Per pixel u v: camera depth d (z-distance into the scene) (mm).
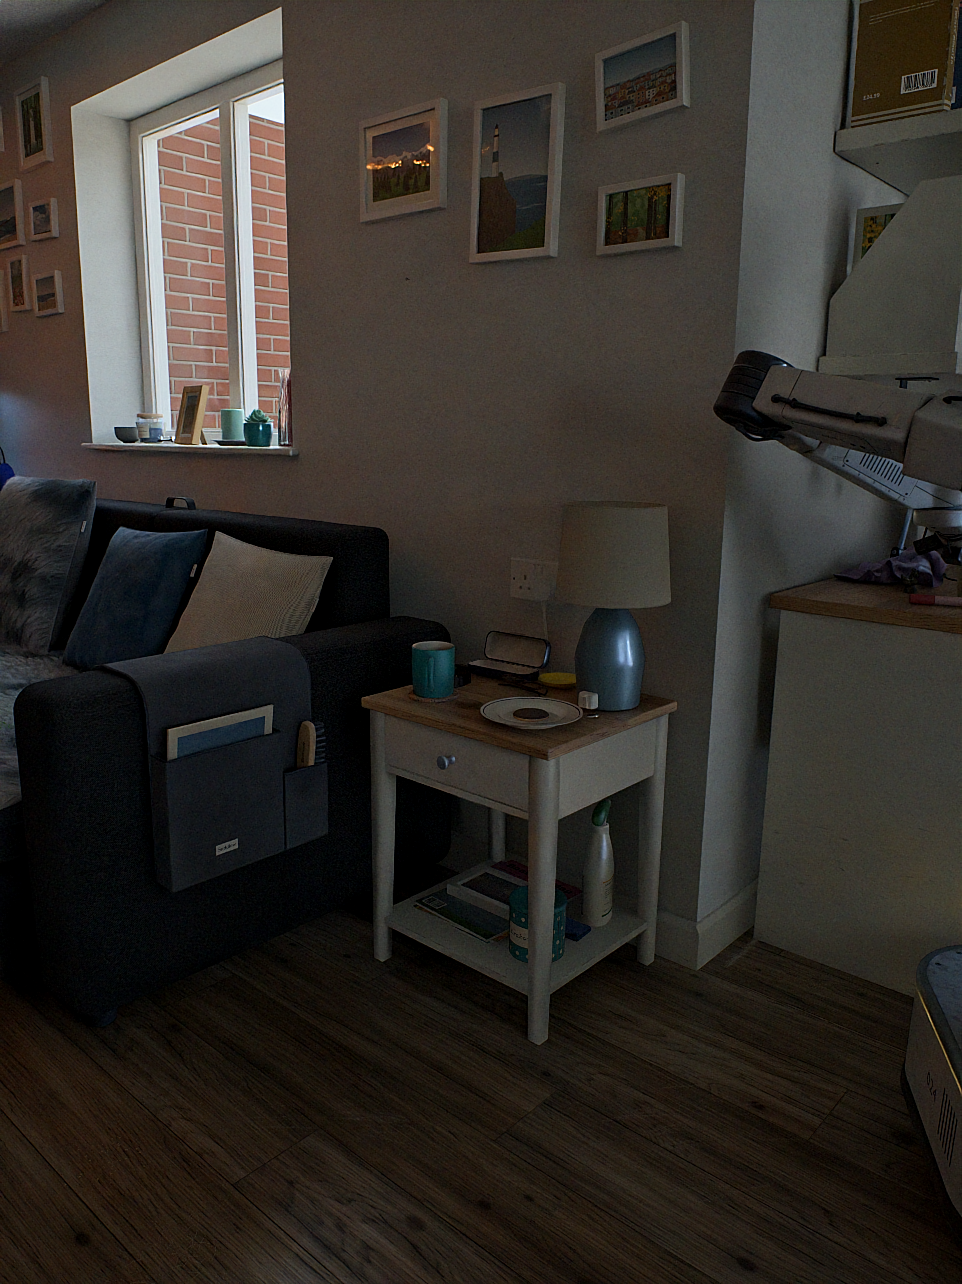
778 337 1776
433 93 2013
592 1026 1722
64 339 3251
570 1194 1335
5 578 2784
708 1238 1260
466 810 2293
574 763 1614
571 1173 1374
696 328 1701
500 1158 1402
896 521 2409
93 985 1602
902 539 2173
